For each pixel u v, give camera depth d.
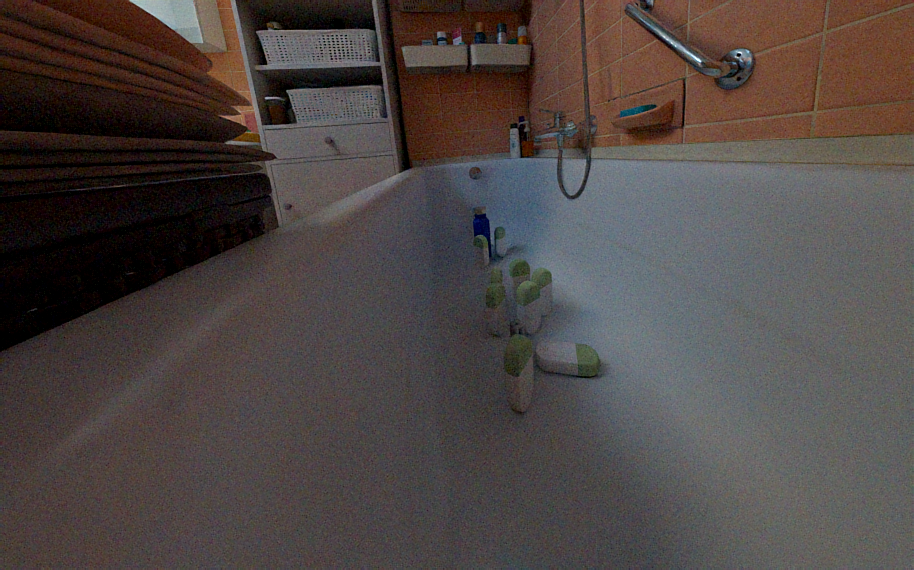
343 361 0.166
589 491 0.351
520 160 1.355
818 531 0.258
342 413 0.144
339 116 1.224
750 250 0.376
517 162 1.371
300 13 1.230
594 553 0.293
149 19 0.225
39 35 0.146
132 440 0.061
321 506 0.104
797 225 0.325
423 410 0.347
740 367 0.381
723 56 0.470
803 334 0.314
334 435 0.130
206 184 0.245
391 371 0.259
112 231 0.175
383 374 0.234
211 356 0.087
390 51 1.389
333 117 1.225
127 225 0.181
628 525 0.315
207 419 0.076
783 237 0.339
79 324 0.102
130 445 0.060
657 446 0.396
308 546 0.090
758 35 0.420
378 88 1.230
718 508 0.316
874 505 0.238
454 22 1.383
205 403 0.077
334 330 0.167
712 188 0.433
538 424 0.443
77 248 0.157
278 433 0.096
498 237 1.118
